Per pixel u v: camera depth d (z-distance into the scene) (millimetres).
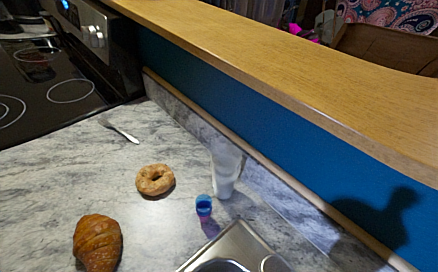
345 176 368
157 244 471
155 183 540
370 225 375
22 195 546
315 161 401
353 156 341
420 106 316
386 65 970
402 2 2625
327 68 390
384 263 368
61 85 872
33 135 674
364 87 350
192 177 590
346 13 2985
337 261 445
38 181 573
